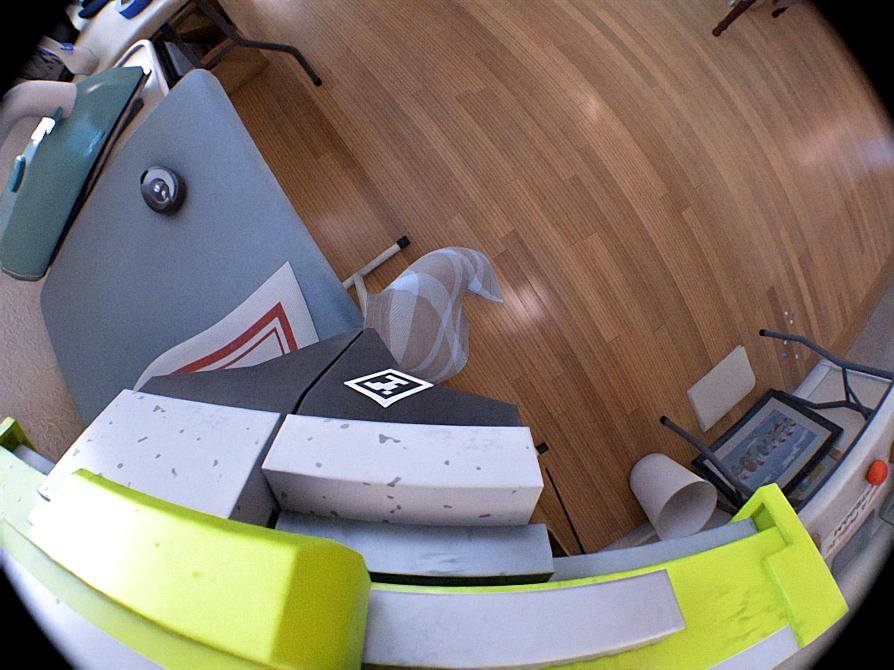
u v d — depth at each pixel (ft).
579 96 3.194
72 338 0.771
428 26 3.182
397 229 3.503
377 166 3.436
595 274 3.429
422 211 3.466
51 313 0.772
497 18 3.116
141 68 0.630
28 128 1.001
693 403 3.475
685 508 3.094
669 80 3.056
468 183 3.405
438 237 3.488
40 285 1.039
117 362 0.760
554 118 3.252
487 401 0.195
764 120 2.968
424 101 3.317
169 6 1.076
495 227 3.442
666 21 2.911
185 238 0.702
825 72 2.589
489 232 3.451
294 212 0.737
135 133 0.677
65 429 0.936
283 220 0.687
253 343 0.715
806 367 3.324
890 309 3.001
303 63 2.852
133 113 0.705
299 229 0.706
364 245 3.543
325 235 3.554
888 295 2.980
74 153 0.604
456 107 3.306
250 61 3.075
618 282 3.420
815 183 2.985
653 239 3.335
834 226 3.024
